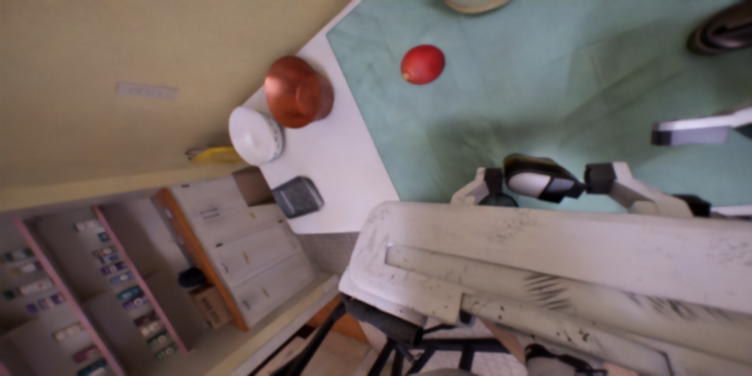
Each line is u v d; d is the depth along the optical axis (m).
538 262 0.086
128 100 0.575
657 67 0.252
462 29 0.338
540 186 0.117
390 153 0.484
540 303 0.078
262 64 0.575
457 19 0.337
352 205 0.609
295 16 0.445
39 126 0.584
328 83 0.492
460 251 0.103
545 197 0.118
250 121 0.698
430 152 0.434
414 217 0.132
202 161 1.054
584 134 0.305
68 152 0.785
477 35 0.331
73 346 1.375
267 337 1.630
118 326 1.527
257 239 1.904
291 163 0.695
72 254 1.469
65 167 0.918
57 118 0.570
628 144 0.285
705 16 0.225
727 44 0.209
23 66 0.393
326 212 0.684
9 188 0.988
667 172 0.275
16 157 0.720
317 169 0.637
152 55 0.447
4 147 0.640
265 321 1.718
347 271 0.139
